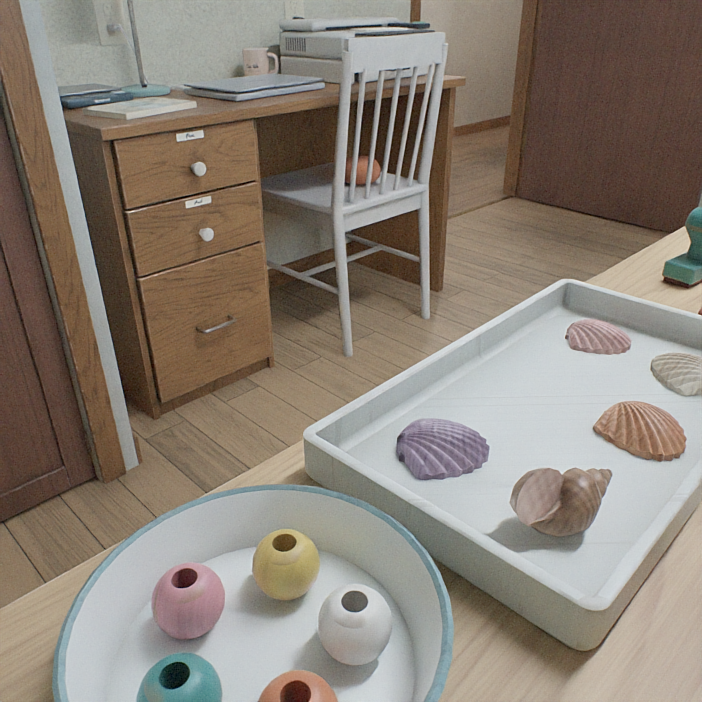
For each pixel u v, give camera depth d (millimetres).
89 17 1690
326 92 1749
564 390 382
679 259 533
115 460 1466
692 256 532
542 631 245
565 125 3126
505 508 295
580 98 3026
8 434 1306
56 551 1296
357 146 1728
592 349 420
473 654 237
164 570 260
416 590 241
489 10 4774
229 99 1615
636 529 283
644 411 337
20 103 1081
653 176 2897
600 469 292
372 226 2525
